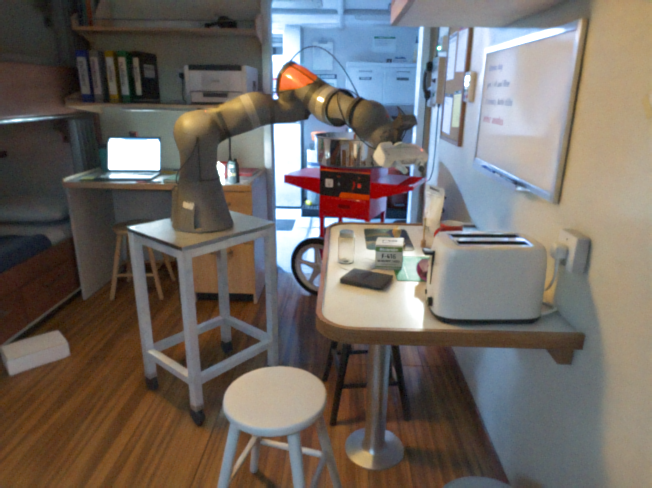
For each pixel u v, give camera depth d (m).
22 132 3.173
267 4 2.895
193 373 1.791
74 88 2.855
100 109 3.102
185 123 1.703
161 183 2.700
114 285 2.949
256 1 2.914
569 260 1.091
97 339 2.498
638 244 0.893
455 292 1.105
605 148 1.011
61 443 1.762
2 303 2.282
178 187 1.824
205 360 2.322
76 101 2.821
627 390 0.917
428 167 3.069
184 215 1.805
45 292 2.615
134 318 2.733
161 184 2.699
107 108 3.132
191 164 1.737
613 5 0.993
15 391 2.060
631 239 0.914
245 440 1.792
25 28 2.974
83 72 2.794
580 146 1.118
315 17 4.506
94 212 3.048
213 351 2.402
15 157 3.226
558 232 1.221
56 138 3.180
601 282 1.016
